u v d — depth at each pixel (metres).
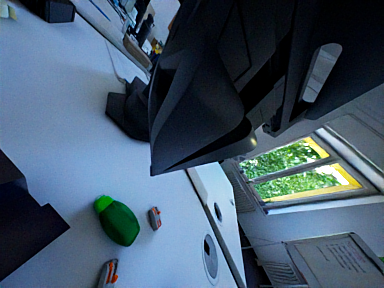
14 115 0.106
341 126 1.586
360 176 1.616
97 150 0.154
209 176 0.536
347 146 1.573
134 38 0.518
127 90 0.301
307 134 1.980
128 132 0.213
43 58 0.161
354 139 1.509
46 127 0.121
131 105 0.219
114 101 0.228
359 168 1.598
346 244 1.270
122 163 0.176
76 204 0.108
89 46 0.282
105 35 0.403
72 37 0.244
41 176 0.099
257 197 2.377
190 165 0.053
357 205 1.505
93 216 0.114
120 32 0.554
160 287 0.129
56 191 0.102
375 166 1.429
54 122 0.130
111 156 0.167
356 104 1.569
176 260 0.163
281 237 1.952
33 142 0.106
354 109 1.583
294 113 0.057
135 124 0.242
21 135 0.102
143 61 0.544
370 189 1.557
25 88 0.124
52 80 0.155
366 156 1.438
